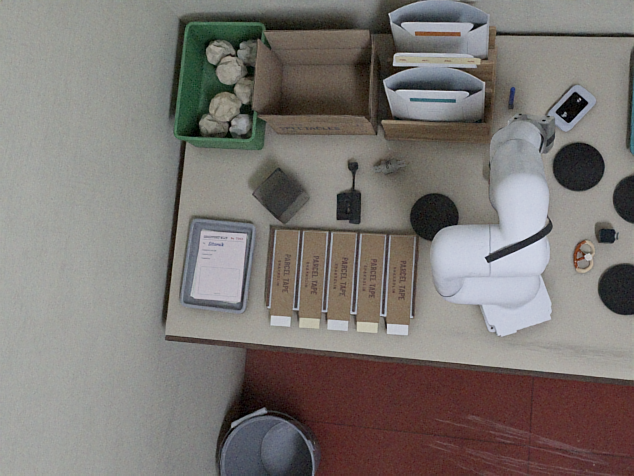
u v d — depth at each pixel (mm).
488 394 2443
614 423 2364
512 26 1747
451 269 1246
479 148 1726
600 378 1618
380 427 2492
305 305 1729
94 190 1526
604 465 2354
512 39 1743
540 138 1421
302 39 1678
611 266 1642
